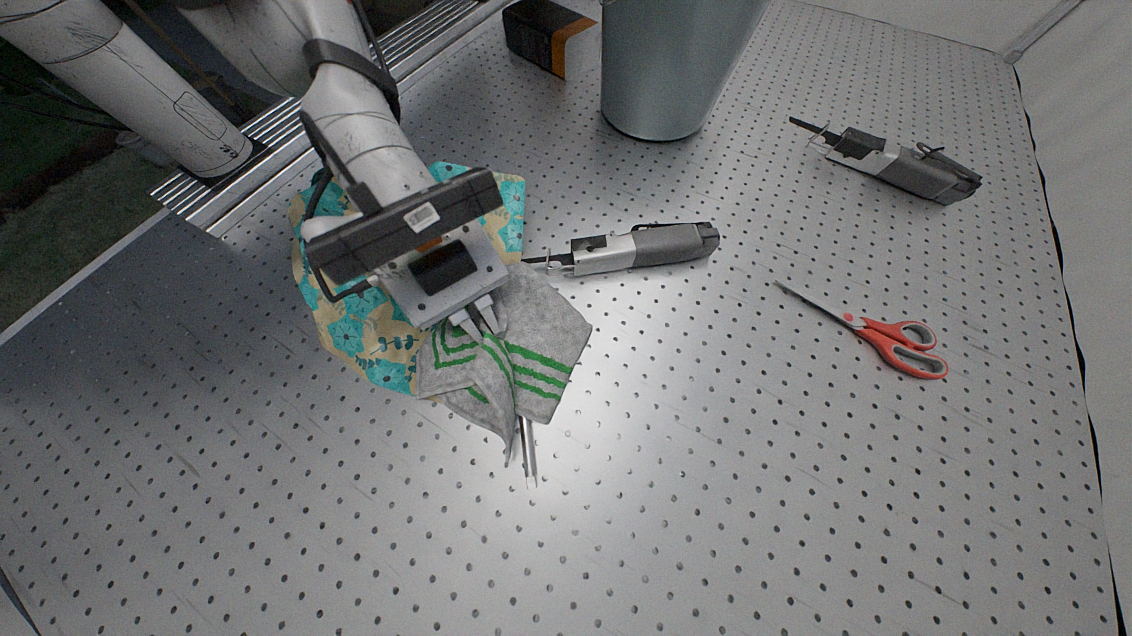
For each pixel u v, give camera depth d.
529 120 0.491
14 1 0.212
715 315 0.340
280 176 0.421
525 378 0.285
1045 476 0.268
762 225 0.395
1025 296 0.349
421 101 0.516
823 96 0.520
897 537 0.250
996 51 0.594
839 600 0.233
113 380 0.309
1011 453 0.277
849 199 0.415
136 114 0.297
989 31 0.580
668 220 0.399
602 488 0.268
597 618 0.230
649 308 0.344
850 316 0.326
